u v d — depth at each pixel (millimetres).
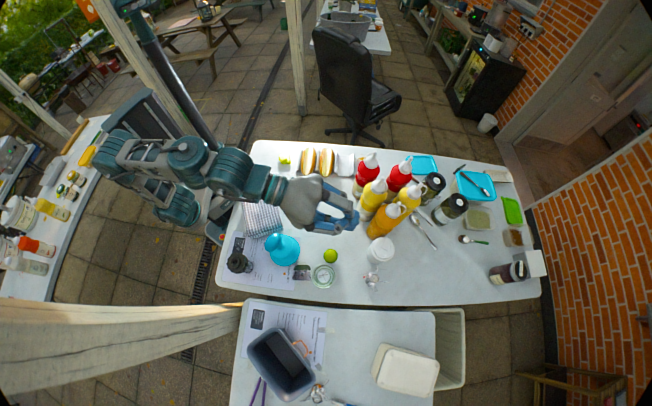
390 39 3206
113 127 473
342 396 546
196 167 294
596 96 1129
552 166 1937
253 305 683
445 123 2159
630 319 507
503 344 1139
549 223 1305
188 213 591
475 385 1026
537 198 1718
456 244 785
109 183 1784
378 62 2746
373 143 1983
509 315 1239
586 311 825
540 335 1126
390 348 552
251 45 3059
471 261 750
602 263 788
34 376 87
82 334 166
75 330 157
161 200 488
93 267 1362
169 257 1454
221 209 791
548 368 965
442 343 864
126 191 1735
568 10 839
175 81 535
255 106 2248
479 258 754
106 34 3839
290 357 602
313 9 4027
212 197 767
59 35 2649
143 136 585
